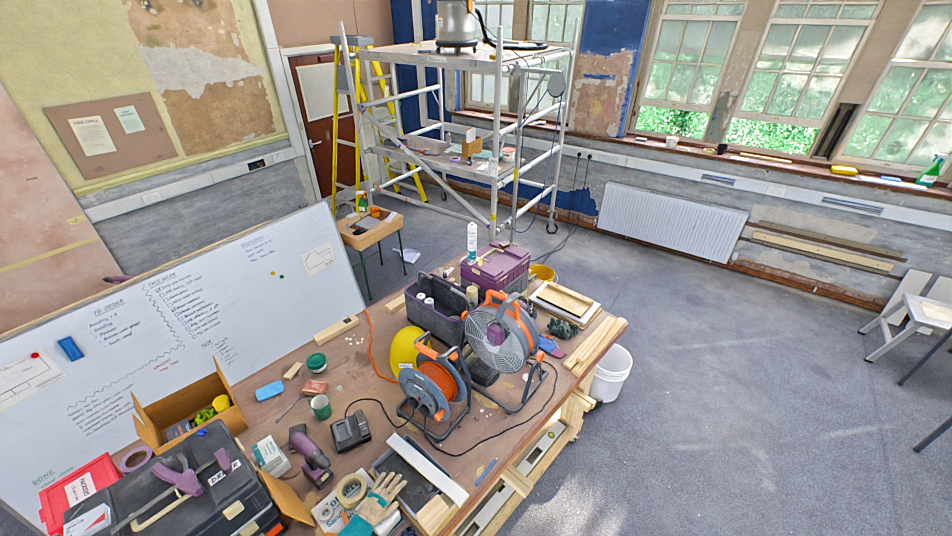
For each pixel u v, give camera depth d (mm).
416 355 1963
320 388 1877
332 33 4708
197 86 3771
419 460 1540
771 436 2705
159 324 2472
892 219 3339
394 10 5265
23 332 2003
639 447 2647
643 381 3098
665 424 2787
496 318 1637
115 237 3633
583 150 4617
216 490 1168
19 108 2904
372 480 1553
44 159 3043
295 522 1431
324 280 3392
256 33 4041
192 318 2617
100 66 3181
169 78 3574
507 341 1697
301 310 3260
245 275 2850
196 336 2653
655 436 2712
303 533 1401
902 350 3344
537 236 4980
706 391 3015
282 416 1791
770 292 4008
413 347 1965
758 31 3408
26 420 2064
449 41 3222
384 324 2294
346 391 1905
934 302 3098
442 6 3118
